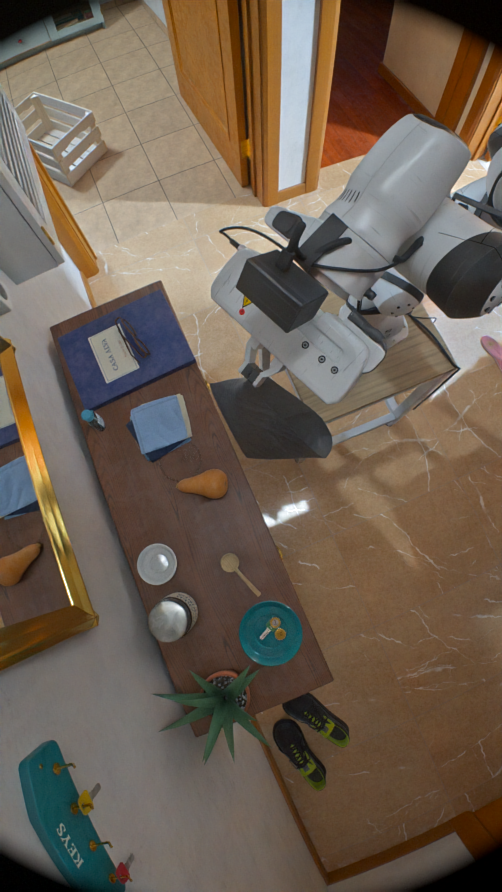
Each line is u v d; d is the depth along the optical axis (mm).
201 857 628
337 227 372
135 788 564
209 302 1962
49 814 362
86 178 2181
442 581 1637
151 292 1084
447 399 1801
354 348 419
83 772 472
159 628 785
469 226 386
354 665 1586
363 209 364
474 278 382
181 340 1025
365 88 2245
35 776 376
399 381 1164
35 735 427
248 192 2095
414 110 2184
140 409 999
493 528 1671
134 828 505
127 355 1023
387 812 1449
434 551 1665
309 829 1451
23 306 992
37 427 803
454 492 1712
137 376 1010
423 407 1798
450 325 1877
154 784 622
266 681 866
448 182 350
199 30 1552
